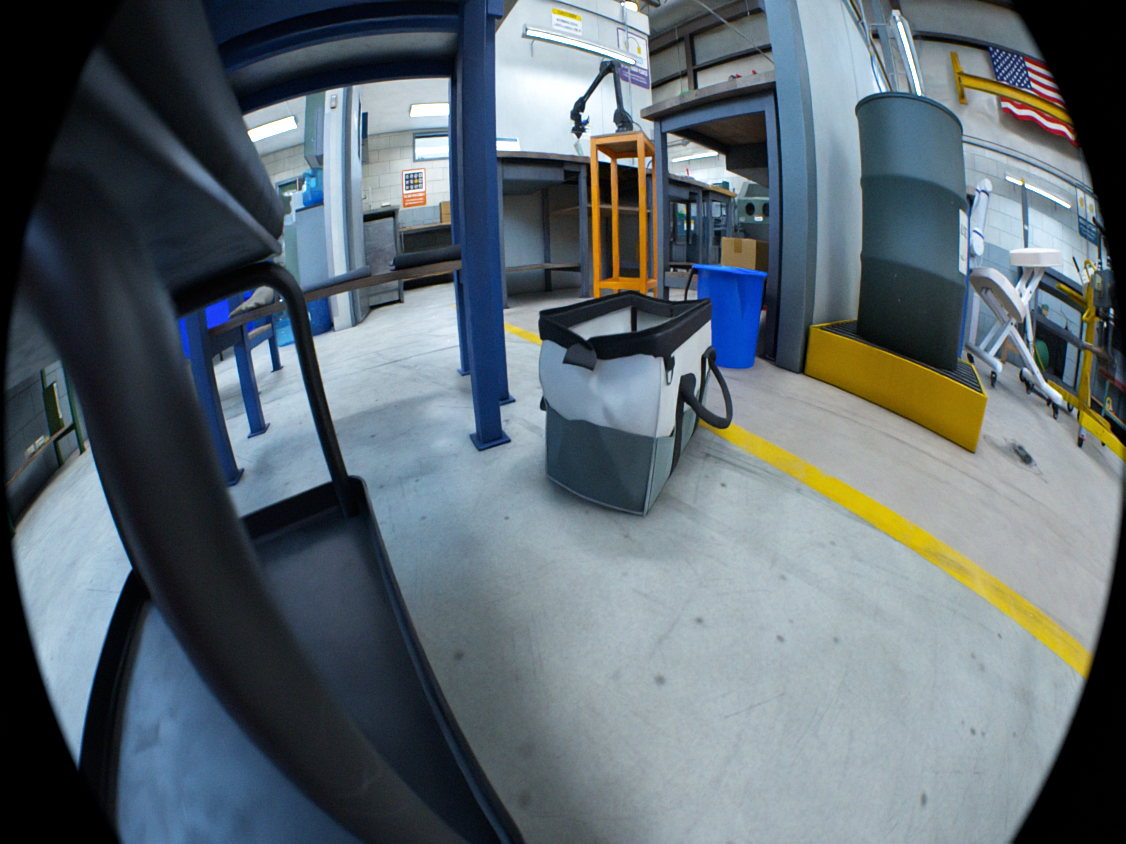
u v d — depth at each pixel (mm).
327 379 1225
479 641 336
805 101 756
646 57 3004
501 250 2245
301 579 253
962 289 565
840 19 824
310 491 322
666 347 449
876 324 846
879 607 289
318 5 283
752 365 1108
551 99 2713
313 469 634
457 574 418
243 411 990
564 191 3057
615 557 439
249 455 688
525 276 3110
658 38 5925
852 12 899
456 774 144
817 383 965
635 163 3338
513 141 2627
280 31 356
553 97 2715
